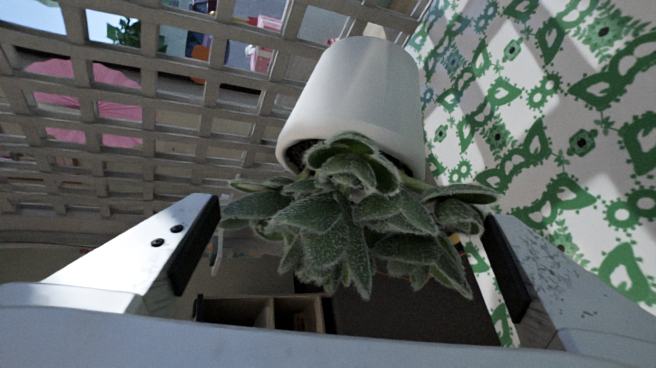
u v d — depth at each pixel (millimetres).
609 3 315
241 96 2062
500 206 402
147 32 674
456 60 495
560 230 333
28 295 74
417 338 1630
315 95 118
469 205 113
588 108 320
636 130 284
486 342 1272
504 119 409
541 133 363
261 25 1323
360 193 149
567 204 330
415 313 1663
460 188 102
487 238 108
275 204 121
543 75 367
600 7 320
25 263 2413
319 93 118
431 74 543
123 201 1096
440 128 510
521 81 392
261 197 125
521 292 85
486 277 409
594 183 309
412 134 114
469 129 458
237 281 2861
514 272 91
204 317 2519
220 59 745
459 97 481
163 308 88
